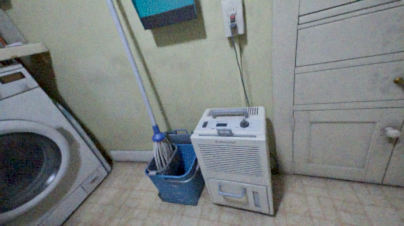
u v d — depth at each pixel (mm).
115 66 944
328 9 579
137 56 874
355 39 601
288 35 637
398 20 557
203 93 883
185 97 928
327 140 826
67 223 1062
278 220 814
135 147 1292
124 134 1243
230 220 852
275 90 753
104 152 1429
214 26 703
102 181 1278
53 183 974
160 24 698
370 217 773
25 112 921
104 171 1283
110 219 1011
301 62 671
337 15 586
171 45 794
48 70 1091
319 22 599
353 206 814
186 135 998
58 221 1037
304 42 636
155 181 897
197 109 950
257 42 691
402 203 798
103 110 1161
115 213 1034
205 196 981
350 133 780
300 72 691
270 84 765
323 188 898
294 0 585
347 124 763
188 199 922
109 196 1148
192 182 879
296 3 588
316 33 615
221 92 851
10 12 941
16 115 893
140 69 911
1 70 859
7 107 869
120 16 792
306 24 609
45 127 948
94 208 1100
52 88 1169
